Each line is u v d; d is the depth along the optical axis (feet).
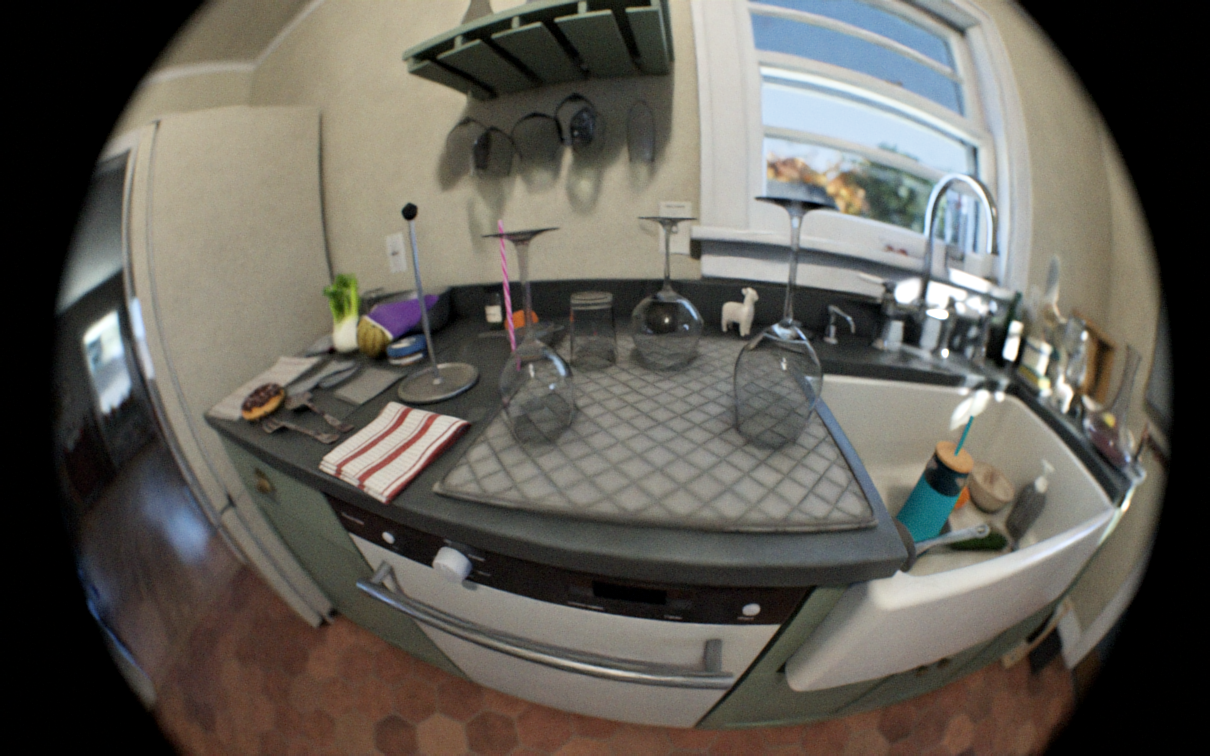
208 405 1.549
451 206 2.482
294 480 1.251
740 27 1.435
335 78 1.872
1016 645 1.109
